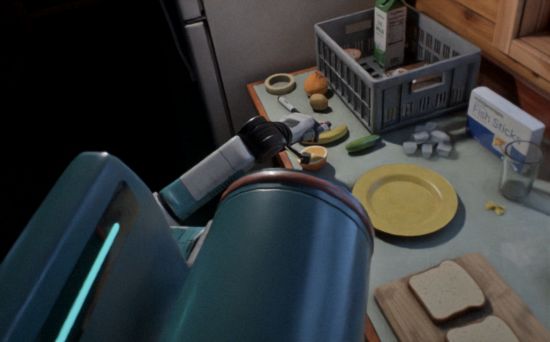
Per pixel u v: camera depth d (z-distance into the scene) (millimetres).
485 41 1234
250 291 258
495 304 761
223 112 1567
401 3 1303
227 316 248
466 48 1160
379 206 986
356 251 310
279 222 296
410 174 1033
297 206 306
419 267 859
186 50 3873
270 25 1426
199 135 2872
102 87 3540
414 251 889
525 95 1112
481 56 1238
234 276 268
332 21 1372
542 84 1072
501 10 1108
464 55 1105
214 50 1437
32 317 251
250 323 243
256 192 322
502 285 786
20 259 268
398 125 1171
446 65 1101
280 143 846
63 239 284
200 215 2317
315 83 1323
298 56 1518
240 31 1411
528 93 1100
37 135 3123
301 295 260
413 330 747
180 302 281
